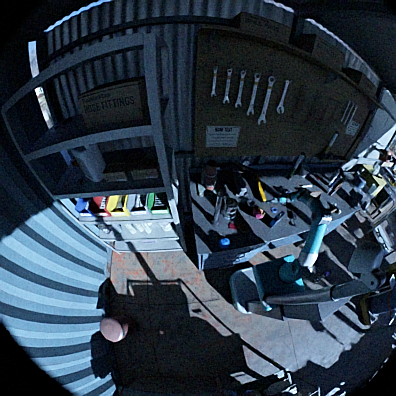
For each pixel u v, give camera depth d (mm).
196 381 540
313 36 394
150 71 332
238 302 1074
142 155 853
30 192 444
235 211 938
